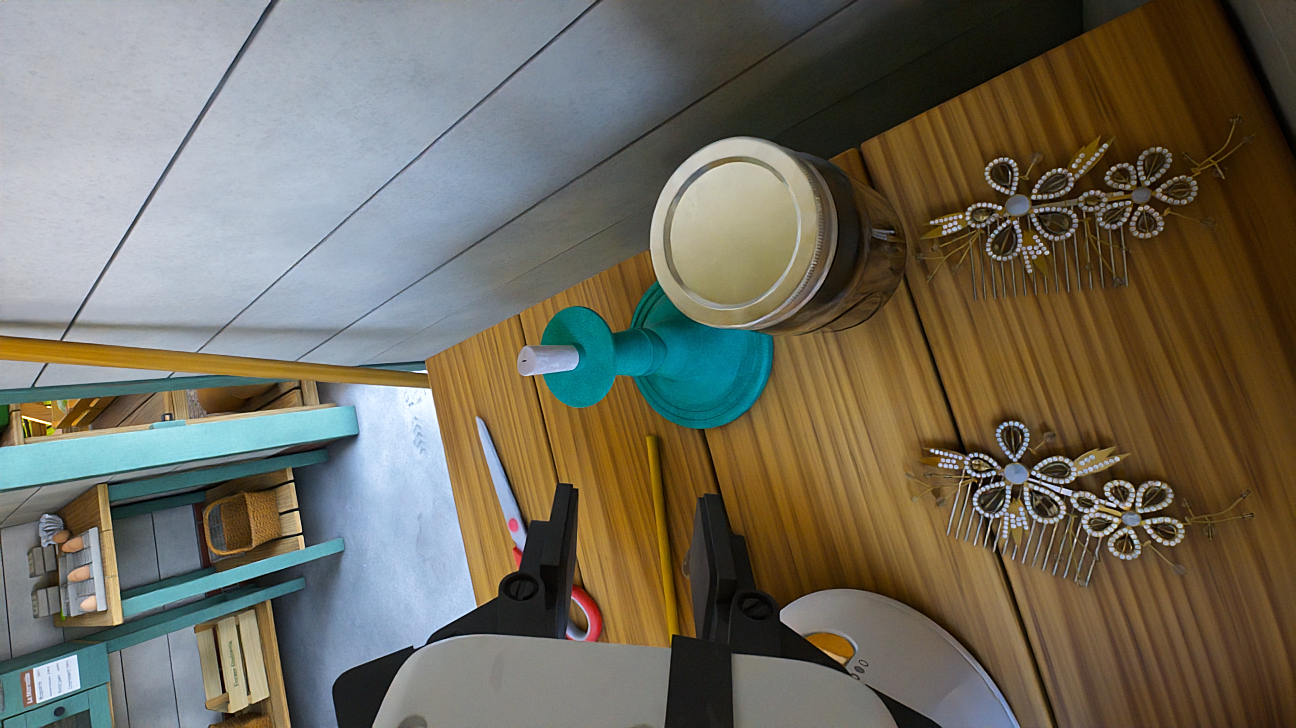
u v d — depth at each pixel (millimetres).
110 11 320
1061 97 271
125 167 449
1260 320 233
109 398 2399
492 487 528
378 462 2296
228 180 500
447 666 120
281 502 2441
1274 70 222
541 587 159
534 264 916
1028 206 275
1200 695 246
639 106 553
